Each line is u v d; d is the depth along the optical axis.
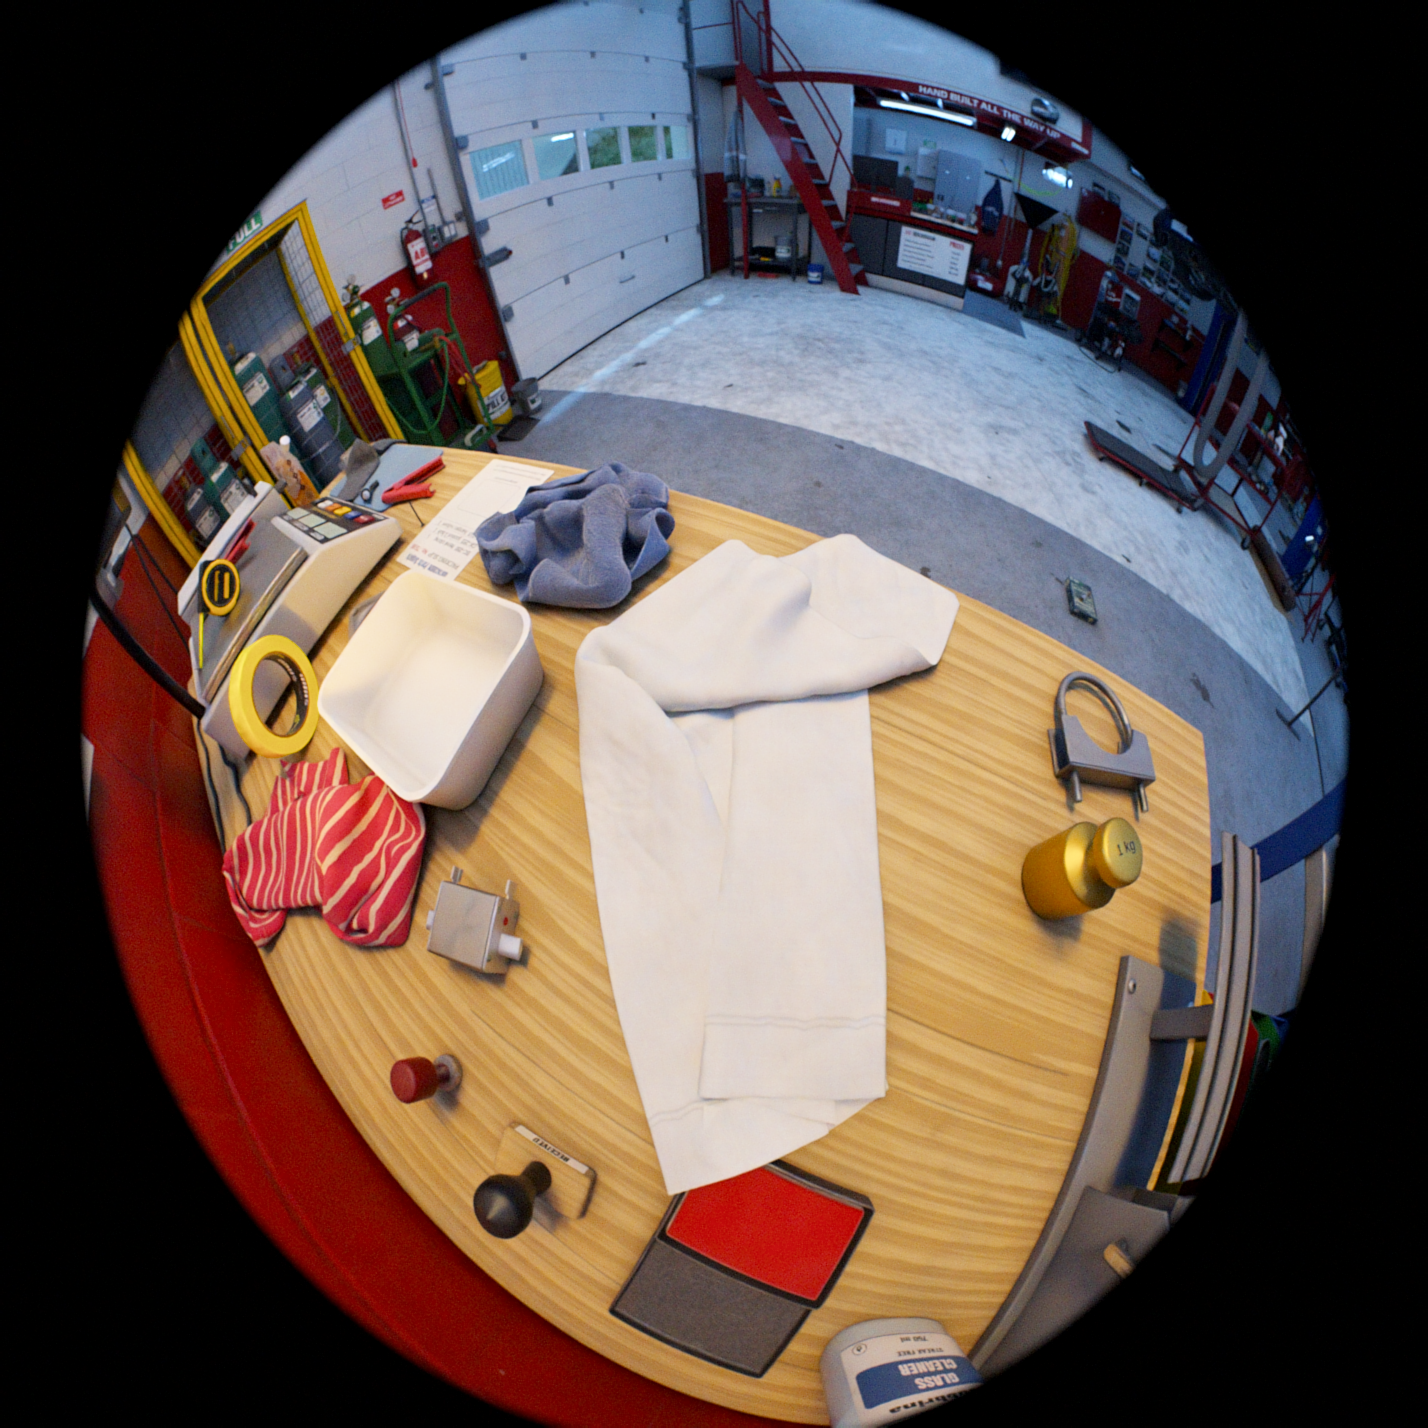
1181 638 1.352
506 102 1.179
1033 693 0.305
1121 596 1.477
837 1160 0.183
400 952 0.247
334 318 1.032
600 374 2.689
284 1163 0.103
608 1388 0.092
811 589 0.339
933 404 2.242
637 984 0.236
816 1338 0.123
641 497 0.390
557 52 1.065
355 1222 0.112
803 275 3.947
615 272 2.895
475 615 0.341
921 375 2.458
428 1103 0.200
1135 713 0.287
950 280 3.217
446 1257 0.139
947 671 0.320
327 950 0.245
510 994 0.236
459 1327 0.090
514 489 0.484
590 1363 0.109
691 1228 0.160
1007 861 0.250
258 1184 0.069
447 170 1.290
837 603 0.352
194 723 0.379
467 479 0.516
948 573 1.562
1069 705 0.297
